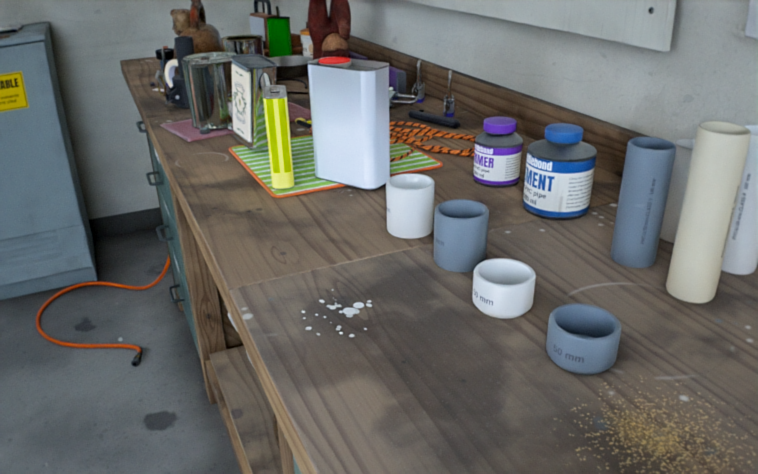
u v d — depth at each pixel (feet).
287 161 3.061
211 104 3.999
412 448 1.566
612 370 1.828
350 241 2.614
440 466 1.512
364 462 1.527
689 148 2.518
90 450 5.593
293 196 3.071
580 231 2.664
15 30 7.364
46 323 7.467
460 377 1.810
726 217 2.003
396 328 2.036
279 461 4.685
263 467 4.634
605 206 2.897
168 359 6.811
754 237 2.242
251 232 2.708
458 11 4.427
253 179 3.291
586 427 1.616
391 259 2.464
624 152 3.178
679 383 1.768
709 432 1.587
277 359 1.899
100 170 9.183
